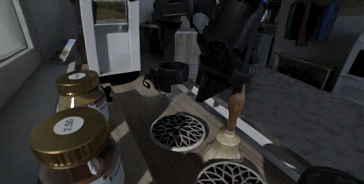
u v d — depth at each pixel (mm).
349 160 254
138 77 665
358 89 2137
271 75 672
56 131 110
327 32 2427
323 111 412
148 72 724
